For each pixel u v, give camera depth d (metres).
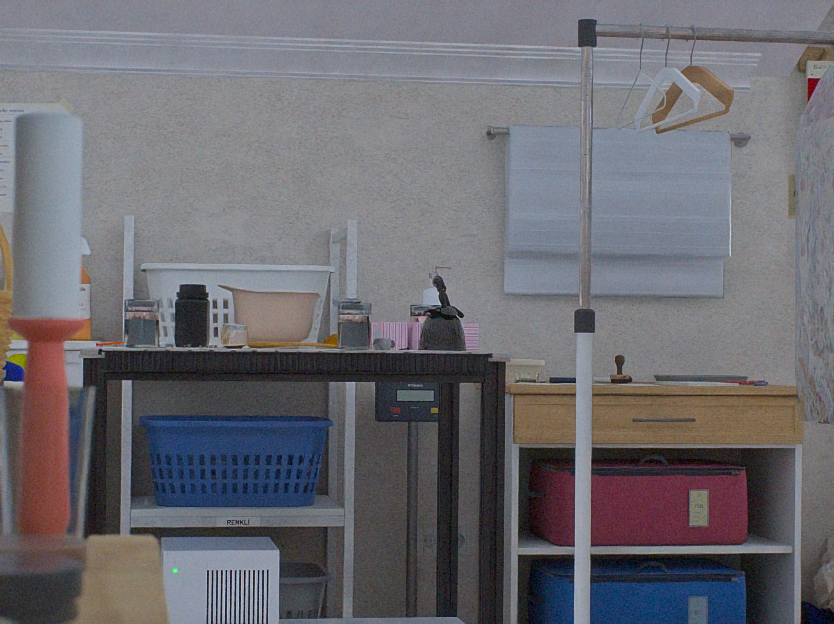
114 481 5.284
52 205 0.983
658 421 4.977
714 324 5.549
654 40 5.367
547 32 5.300
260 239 5.353
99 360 4.039
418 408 5.260
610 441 4.991
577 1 5.165
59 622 0.742
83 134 5.282
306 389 5.367
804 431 5.587
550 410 4.971
